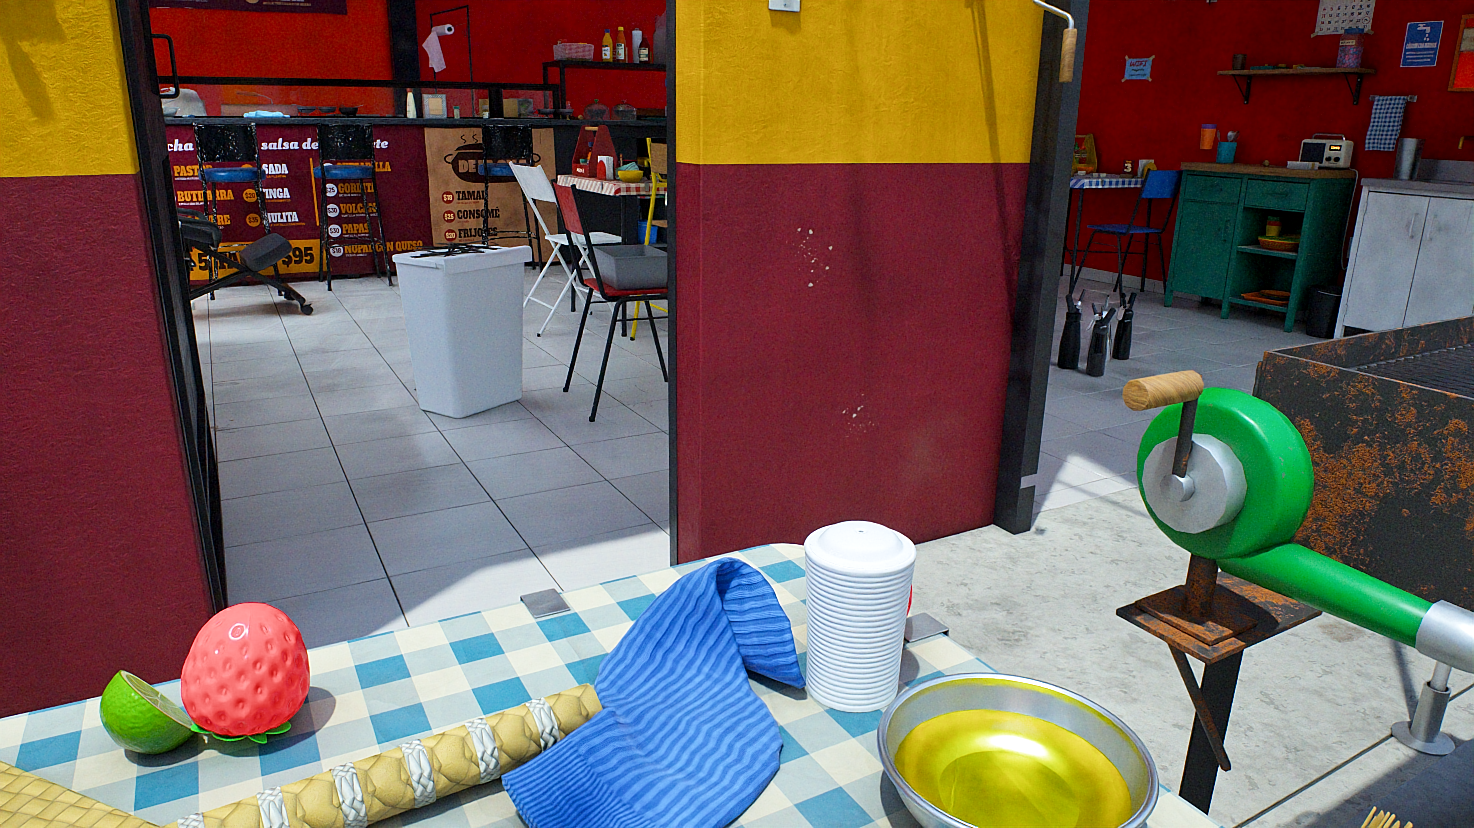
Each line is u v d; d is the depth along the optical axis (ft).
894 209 6.810
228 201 18.537
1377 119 15.556
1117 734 1.174
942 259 7.163
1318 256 16.294
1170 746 5.295
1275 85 17.219
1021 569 7.422
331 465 9.375
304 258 19.506
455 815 1.144
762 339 6.544
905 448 7.497
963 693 1.275
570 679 1.432
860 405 7.145
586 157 16.344
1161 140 19.492
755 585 1.414
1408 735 5.356
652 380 12.623
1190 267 17.885
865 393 7.138
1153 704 5.687
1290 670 6.053
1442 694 5.184
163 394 4.793
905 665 1.484
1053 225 7.287
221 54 23.028
